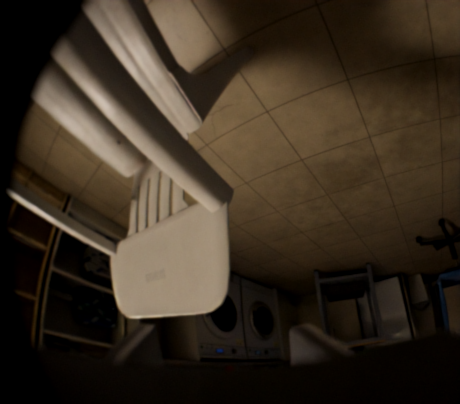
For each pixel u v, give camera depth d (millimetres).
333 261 2388
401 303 2969
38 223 520
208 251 355
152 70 250
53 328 494
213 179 325
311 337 79
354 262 2514
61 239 654
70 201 683
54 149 431
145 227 389
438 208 1844
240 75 679
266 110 853
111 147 330
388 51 734
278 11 512
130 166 403
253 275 2371
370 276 2515
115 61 114
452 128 1137
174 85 301
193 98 359
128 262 381
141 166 418
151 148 213
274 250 1951
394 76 838
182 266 360
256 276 2409
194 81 352
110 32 142
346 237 1984
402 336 2802
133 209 402
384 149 1204
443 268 3423
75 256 826
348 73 795
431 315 3377
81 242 808
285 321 2815
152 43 212
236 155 1012
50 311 509
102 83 111
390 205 1684
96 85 107
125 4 121
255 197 1316
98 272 891
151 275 368
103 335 899
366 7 564
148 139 201
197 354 1362
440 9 585
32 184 392
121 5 118
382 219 1834
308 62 717
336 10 558
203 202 336
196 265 355
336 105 918
